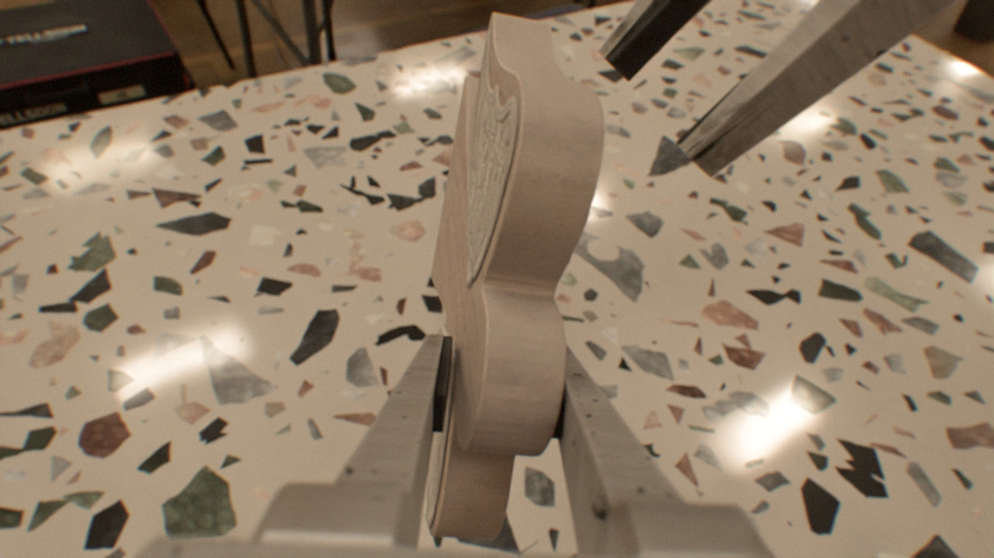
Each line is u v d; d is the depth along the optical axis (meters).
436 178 0.730
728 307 0.640
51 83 1.439
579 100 0.122
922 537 0.501
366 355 0.567
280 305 0.594
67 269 0.600
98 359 0.541
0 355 0.536
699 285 0.656
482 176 0.147
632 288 0.646
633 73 0.150
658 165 0.781
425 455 0.108
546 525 0.482
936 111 0.918
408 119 0.798
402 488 0.076
